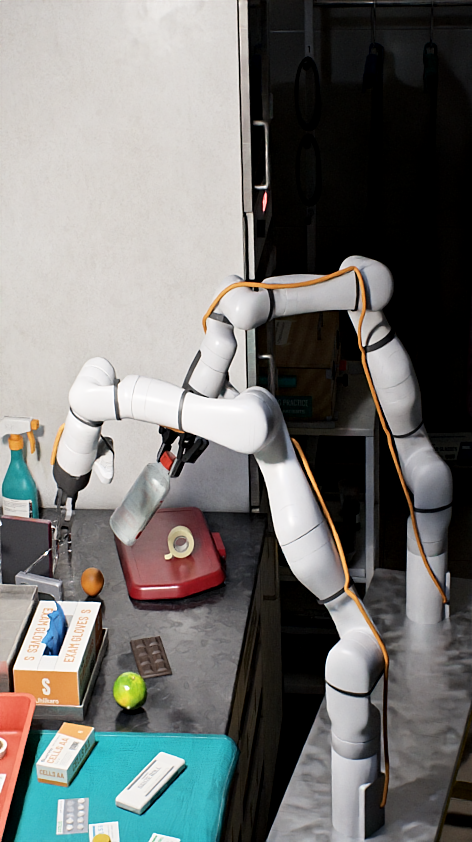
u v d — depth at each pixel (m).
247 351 3.770
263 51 3.954
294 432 4.440
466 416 6.176
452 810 4.410
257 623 3.898
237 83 3.574
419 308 6.188
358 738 3.085
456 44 5.865
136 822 2.907
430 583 3.765
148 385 3.089
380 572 4.007
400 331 6.225
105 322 3.781
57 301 3.777
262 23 3.934
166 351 3.787
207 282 3.724
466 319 5.616
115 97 3.612
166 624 3.472
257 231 3.755
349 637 3.074
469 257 6.105
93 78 3.604
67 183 3.686
